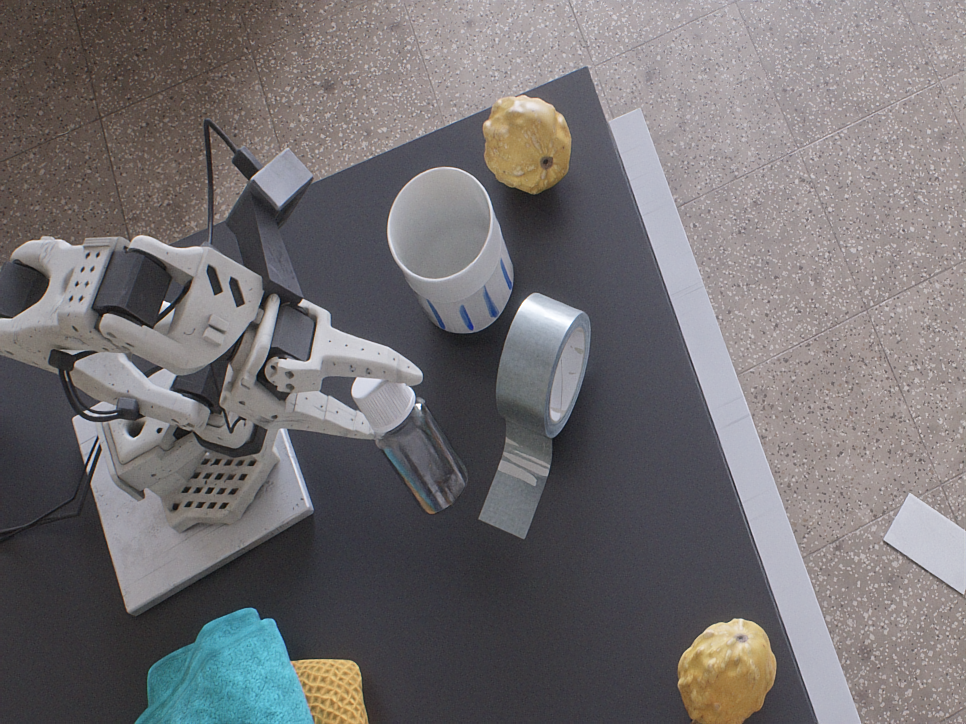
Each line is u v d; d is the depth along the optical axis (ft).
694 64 6.235
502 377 2.864
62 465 3.057
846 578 5.470
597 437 3.074
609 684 2.898
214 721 2.658
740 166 6.066
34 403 3.104
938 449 5.642
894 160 6.073
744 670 2.672
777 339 5.801
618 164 3.295
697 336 3.162
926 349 5.784
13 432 3.082
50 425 3.087
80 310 2.274
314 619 2.944
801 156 6.081
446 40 6.280
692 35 6.284
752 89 6.192
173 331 2.305
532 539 2.999
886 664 5.360
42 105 6.177
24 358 2.583
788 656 2.915
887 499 5.574
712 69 6.226
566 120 3.335
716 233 5.961
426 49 6.265
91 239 2.335
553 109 3.141
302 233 3.239
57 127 6.141
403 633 2.934
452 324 3.068
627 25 6.302
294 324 2.409
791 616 2.953
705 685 2.686
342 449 3.067
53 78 6.222
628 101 6.174
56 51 6.268
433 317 3.071
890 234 5.957
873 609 5.430
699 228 5.969
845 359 5.771
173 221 5.988
